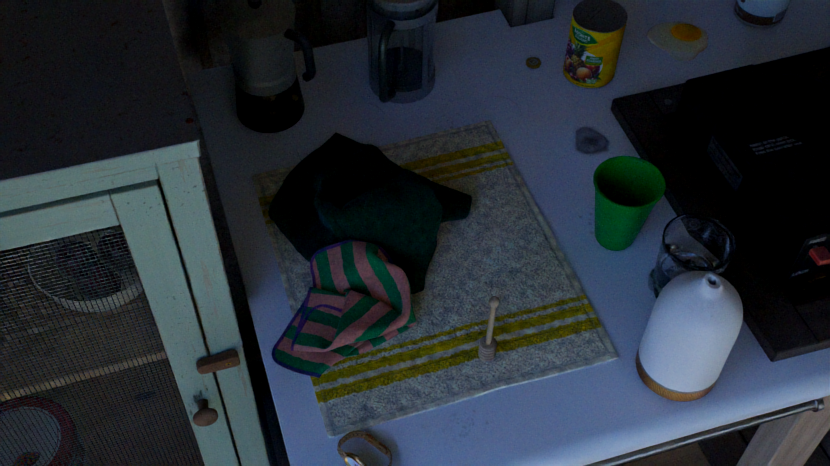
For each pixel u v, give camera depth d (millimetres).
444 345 1132
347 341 1105
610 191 1215
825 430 1338
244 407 1281
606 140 1348
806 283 1173
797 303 1152
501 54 1463
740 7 1495
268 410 2102
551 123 1370
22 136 868
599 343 1134
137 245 984
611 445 1065
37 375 1190
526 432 1067
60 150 857
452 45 1476
